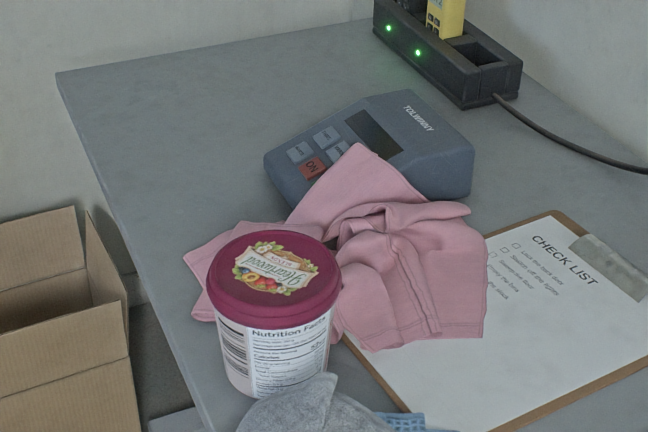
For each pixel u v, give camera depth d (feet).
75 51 5.430
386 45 4.492
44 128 5.620
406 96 3.554
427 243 3.137
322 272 2.485
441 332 2.753
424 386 2.621
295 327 2.401
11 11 5.149
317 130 3.495
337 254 2.949
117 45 5.517
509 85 3.981
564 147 3.724
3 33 5.198
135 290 6.558
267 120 3.883
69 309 5.930
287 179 3.349
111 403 5.301
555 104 4.017
